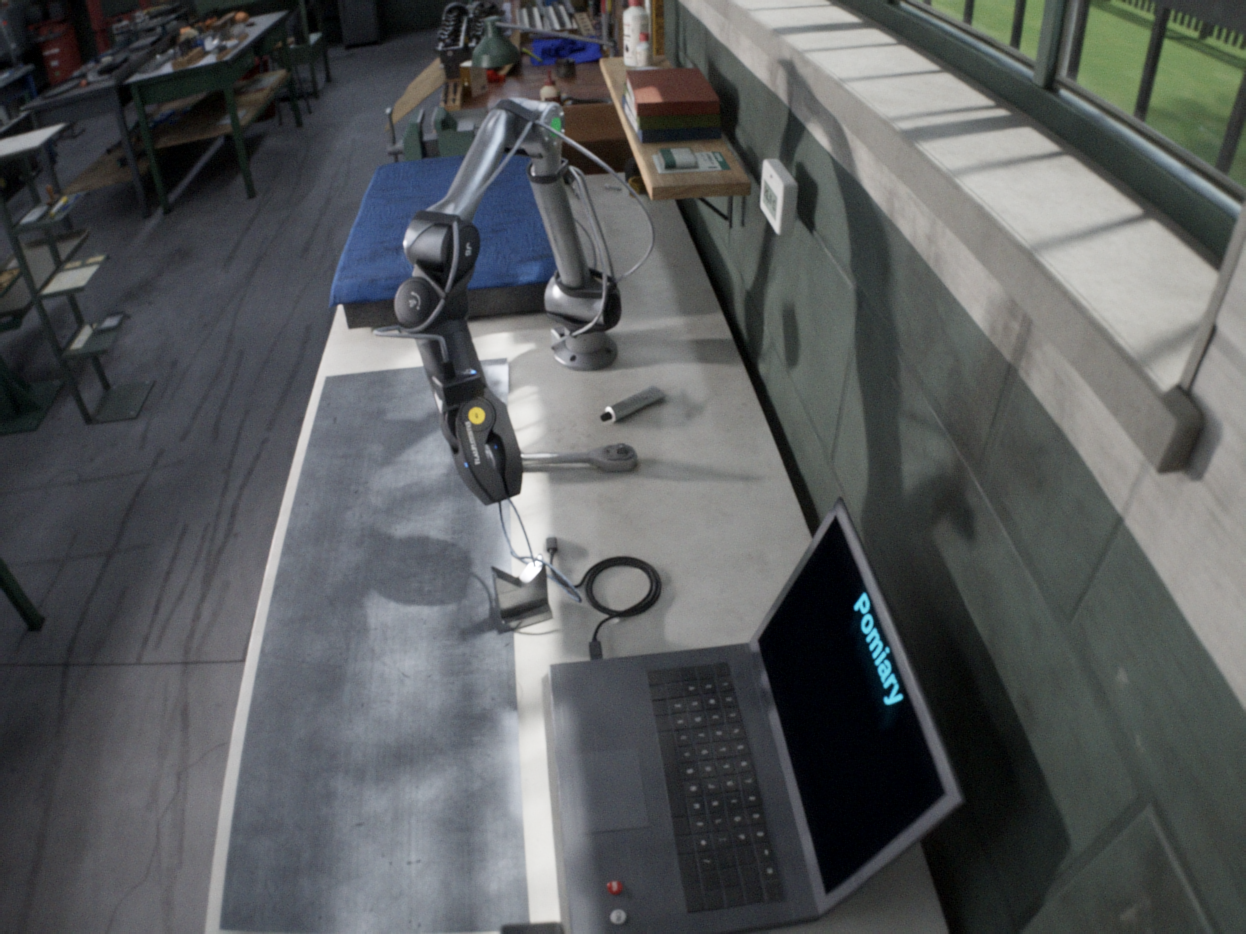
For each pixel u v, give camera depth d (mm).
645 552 1063
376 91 5914
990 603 644
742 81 1245
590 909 699
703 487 1151
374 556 1063
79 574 2226
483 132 963
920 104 745
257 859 740
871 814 646
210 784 1728
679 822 764
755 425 1251
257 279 3596
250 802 790
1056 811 537
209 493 2499
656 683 890
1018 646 599
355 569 1046
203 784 1726
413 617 986
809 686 784
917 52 921
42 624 2065
